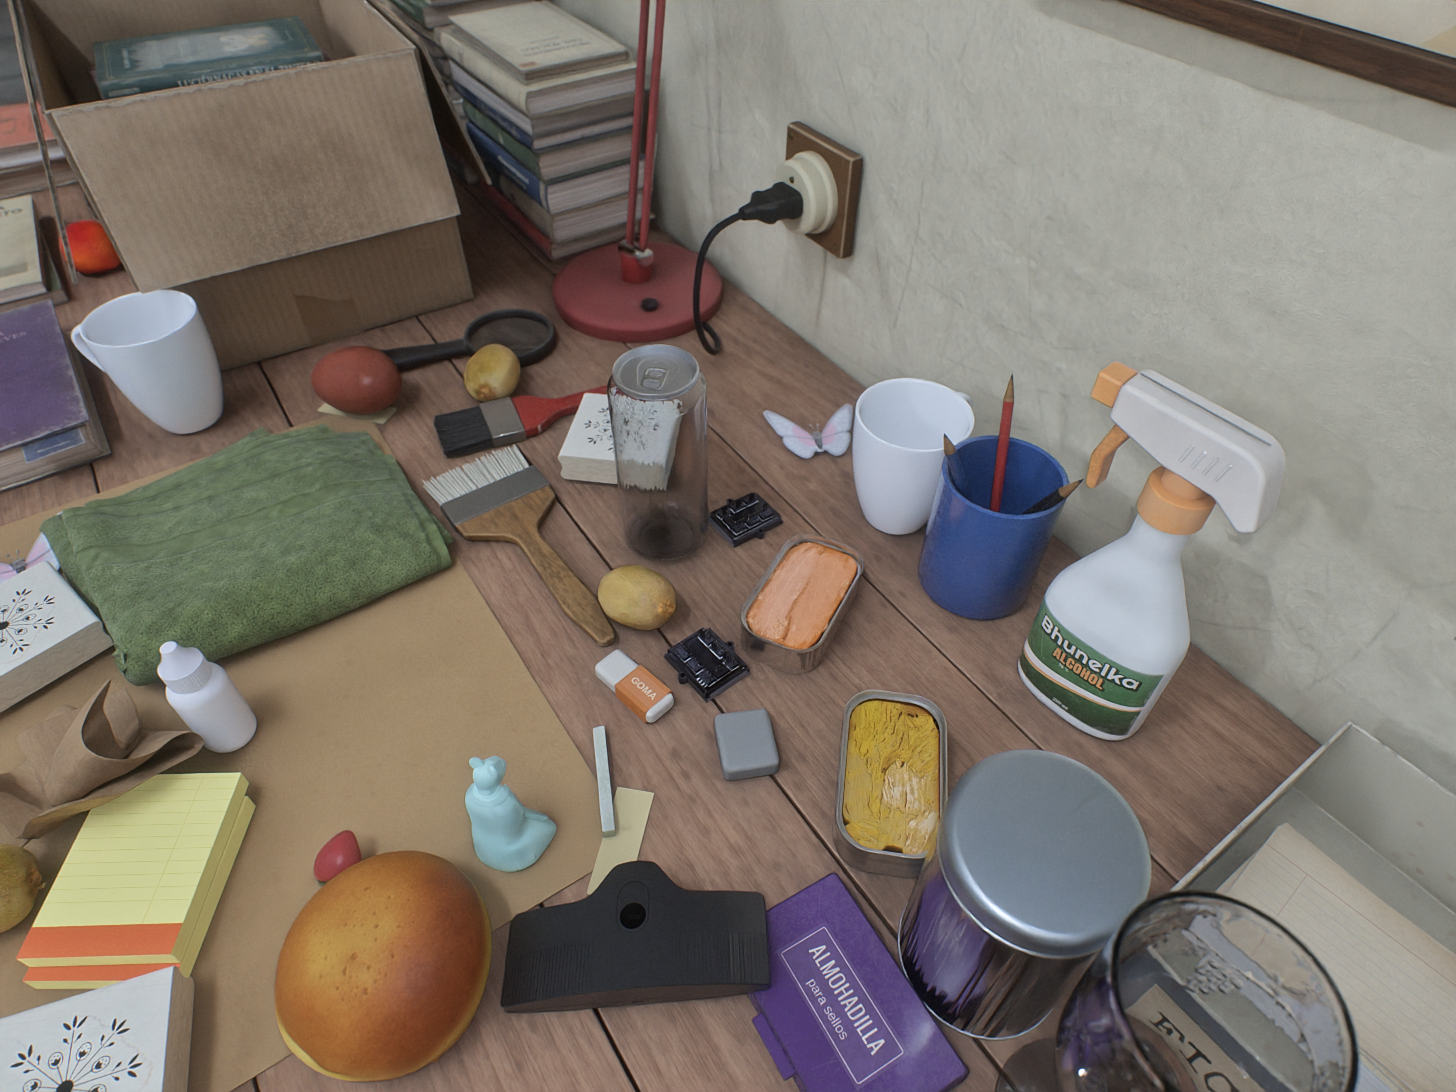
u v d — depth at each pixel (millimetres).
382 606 635
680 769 549
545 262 975
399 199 781
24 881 471
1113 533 645
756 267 903
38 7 884
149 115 670
